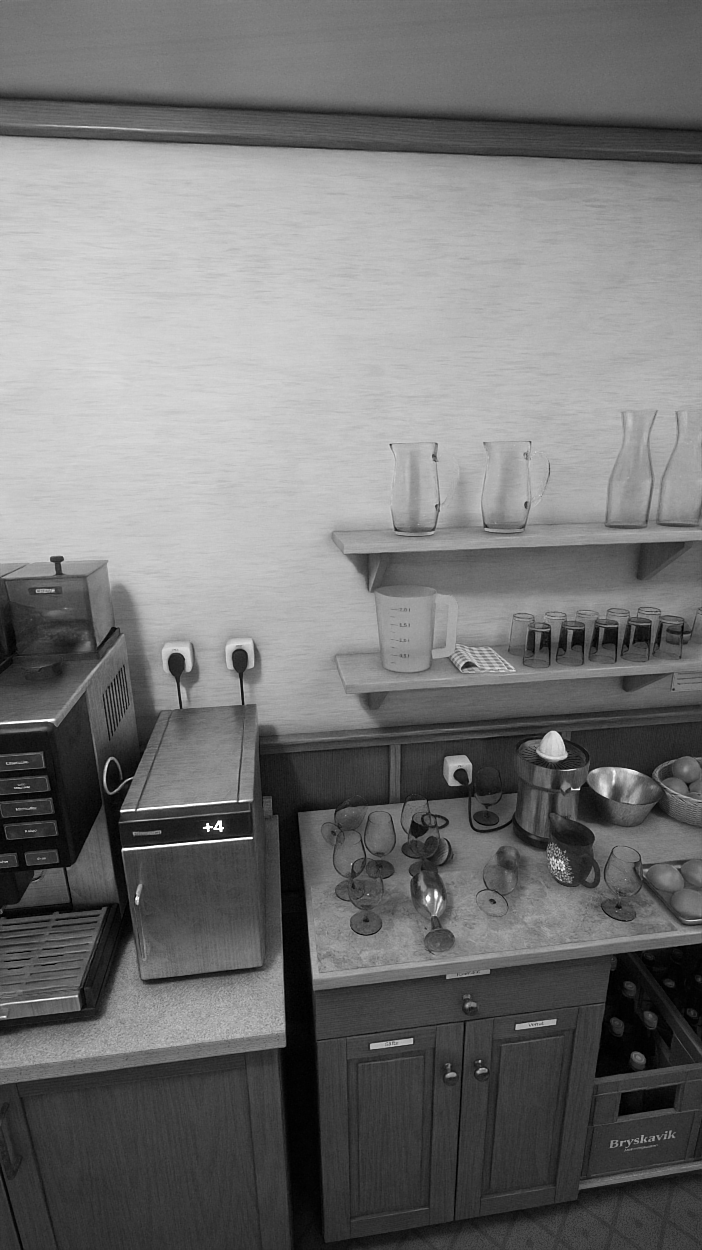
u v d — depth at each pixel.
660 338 1.410
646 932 1.198
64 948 1.086
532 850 1.452
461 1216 1.390
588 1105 1.334
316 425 1.369
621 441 1.469
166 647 1.429
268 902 1.299
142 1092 1.049
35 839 0.933
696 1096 1.413
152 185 1.198
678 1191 1.524
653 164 1.301
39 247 1.204
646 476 1.399
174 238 1.229
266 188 1.224
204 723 1.337
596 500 1.505
